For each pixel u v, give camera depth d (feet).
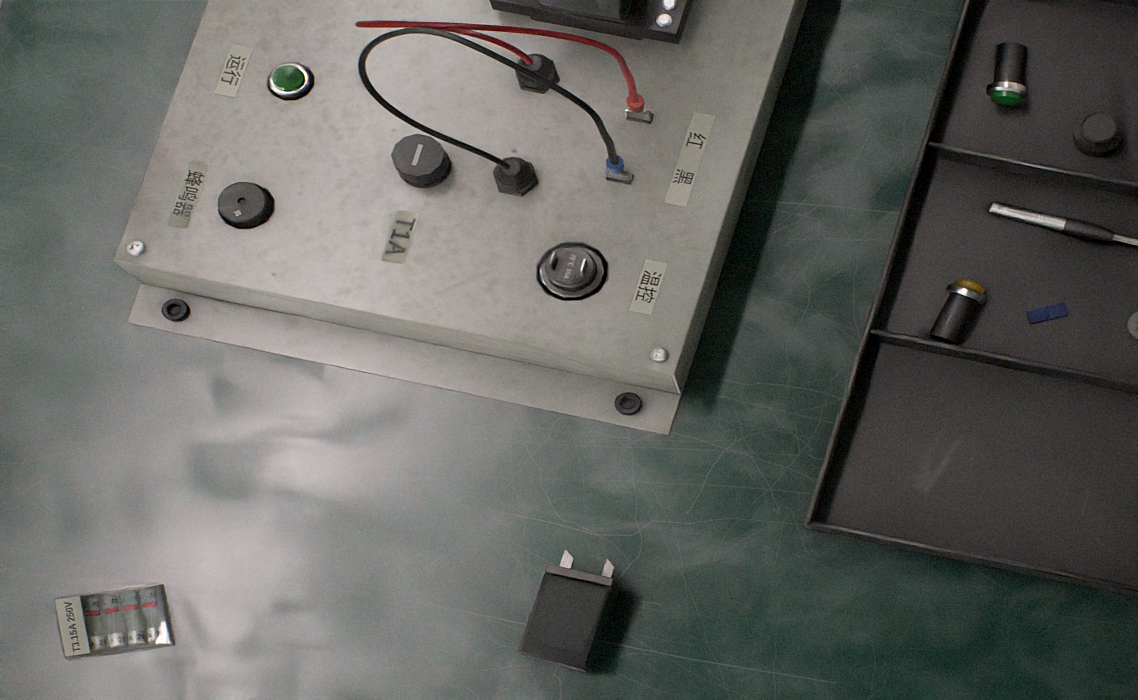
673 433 3.301
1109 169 3.322
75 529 3.330
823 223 3.340
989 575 3.238
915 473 3.263
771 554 3.262
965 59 3.363
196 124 3.286
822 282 3.325
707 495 3.282
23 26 3.469
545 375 3.323
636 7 3.221
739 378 3.309
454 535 3.295
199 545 3.315
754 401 3.302
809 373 3.304
